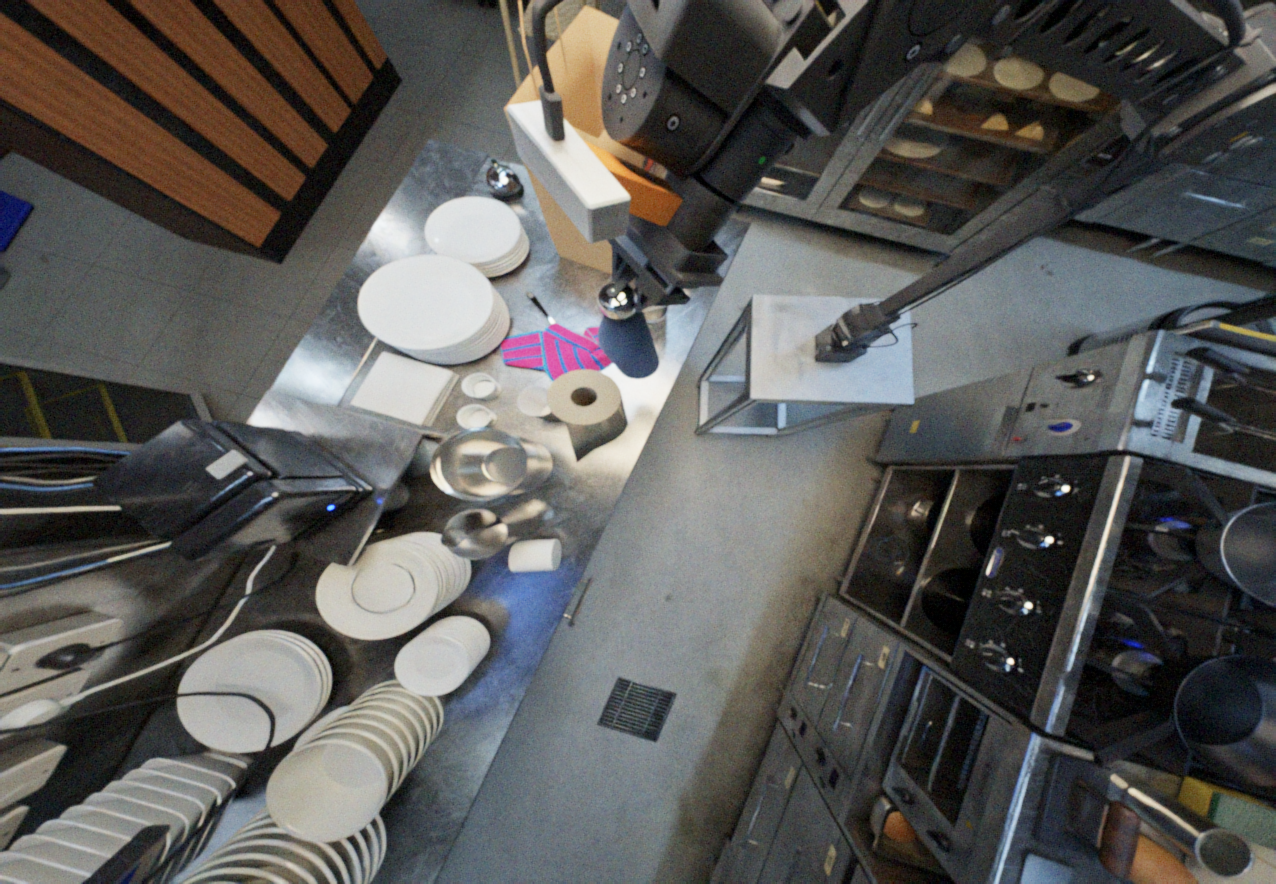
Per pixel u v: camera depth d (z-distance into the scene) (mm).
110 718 563
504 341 705
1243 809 568
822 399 776
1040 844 595
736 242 738
